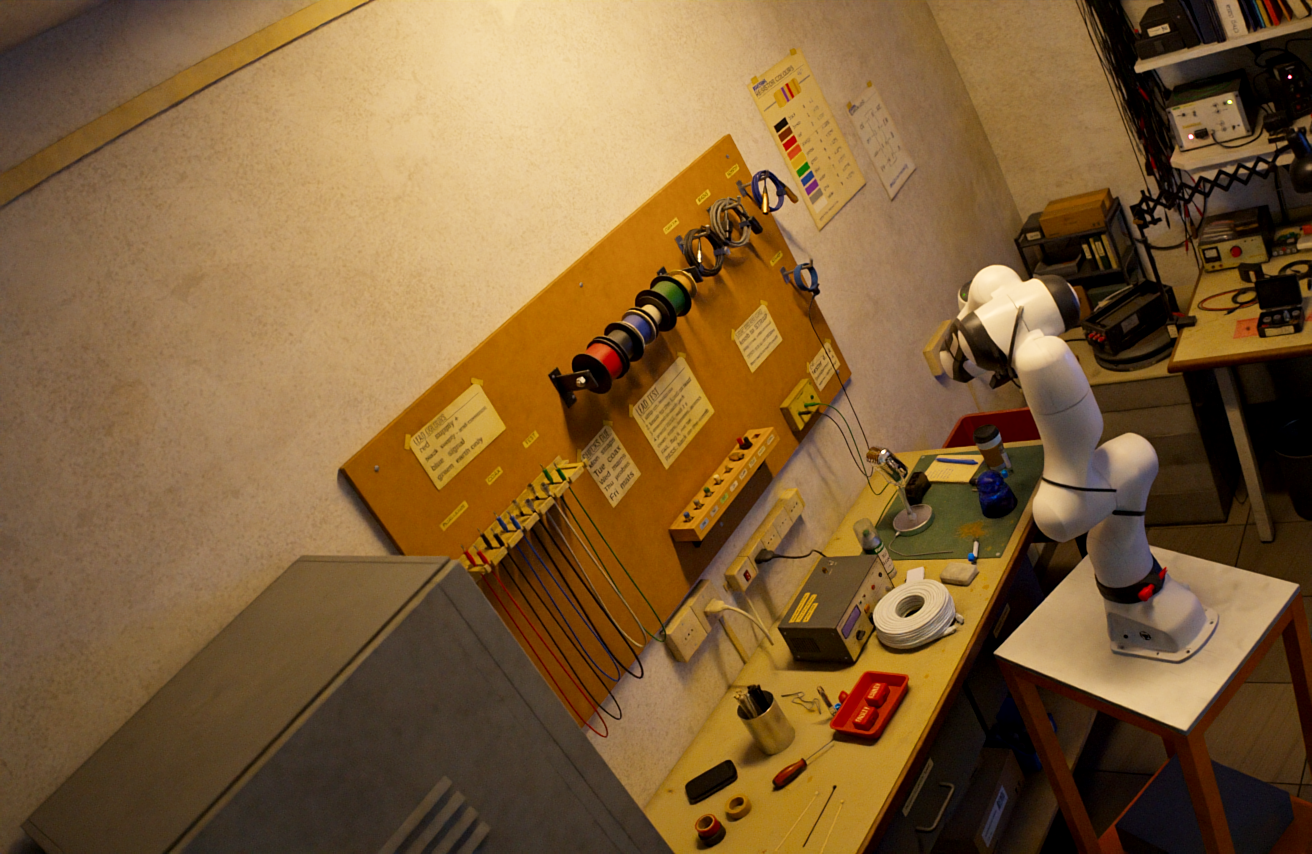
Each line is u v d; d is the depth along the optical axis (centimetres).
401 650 130.1
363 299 183.8
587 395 214.7
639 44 237.9
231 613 161.8
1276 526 307.2
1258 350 261.6
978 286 187.5
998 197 353.7
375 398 183.7
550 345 209.4
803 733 212.0
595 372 205.3
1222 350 270.7
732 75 259.8
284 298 173.3
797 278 257.6
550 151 216.5
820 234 278.0
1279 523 307.5
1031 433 285.2
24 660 138.9
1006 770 244.0
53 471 144.8
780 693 226.5
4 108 142.9
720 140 251.7
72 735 142.2
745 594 241.2
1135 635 188.5
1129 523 181.5
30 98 145.7
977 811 236.2
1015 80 335.2
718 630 237.0
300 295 175.4
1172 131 313.9
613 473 217.4
